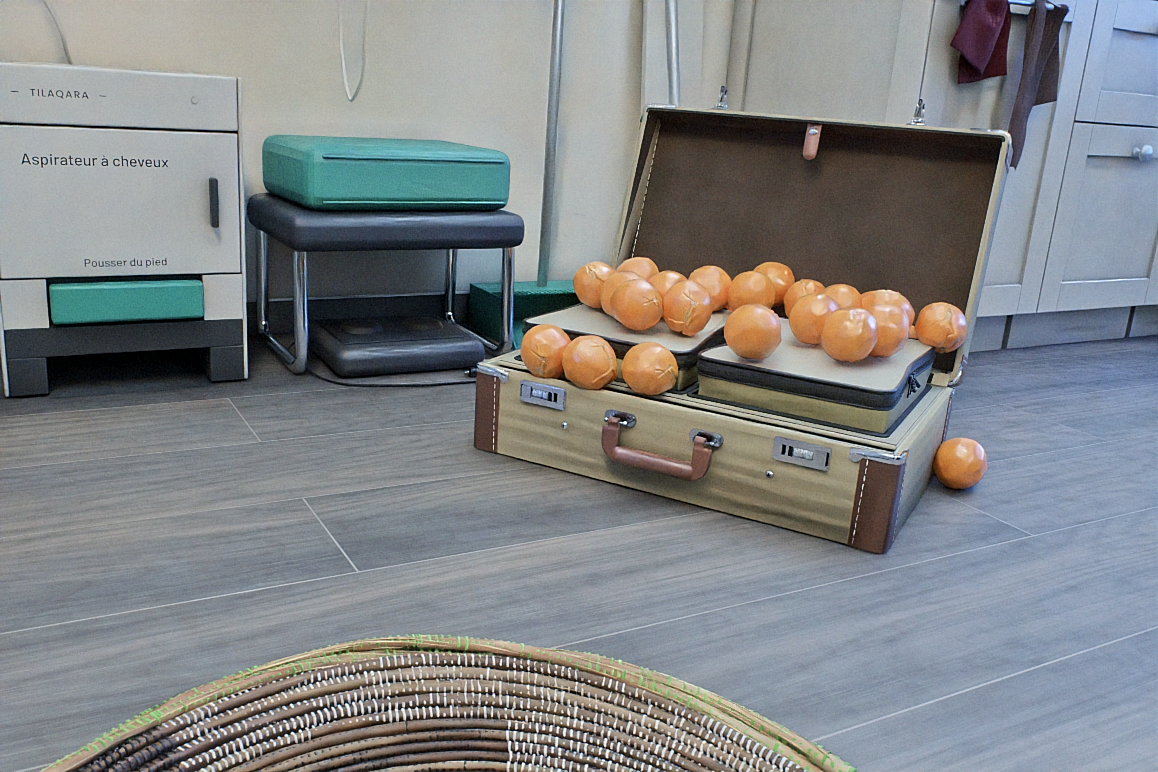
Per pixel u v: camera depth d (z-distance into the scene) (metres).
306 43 1.778
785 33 2.064
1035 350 2.196
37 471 1.199
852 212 1.538
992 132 1.406
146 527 1.077
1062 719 0.849
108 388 1.505
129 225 1.445
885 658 0.924
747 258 1.604
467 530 1.125
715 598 1.012
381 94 1.866
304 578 0.993
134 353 1.685
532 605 0.973
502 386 1.332
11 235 1.377
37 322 1.424
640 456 1.231
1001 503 1.314
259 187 1.806
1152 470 1.482
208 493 1.172
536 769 0.677
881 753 0.788
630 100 2.122
